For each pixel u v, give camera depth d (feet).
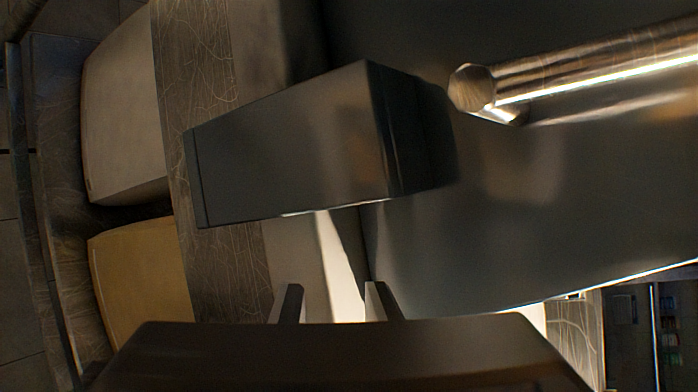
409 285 0.725
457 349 0.260
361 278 0.760
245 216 0.706
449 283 0.682
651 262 0.498
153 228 1.800
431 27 0.655
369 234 0.762
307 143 0.616
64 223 2.192
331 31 0.765
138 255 1.864
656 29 0.295
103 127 2.084
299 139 0.624
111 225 2.449
